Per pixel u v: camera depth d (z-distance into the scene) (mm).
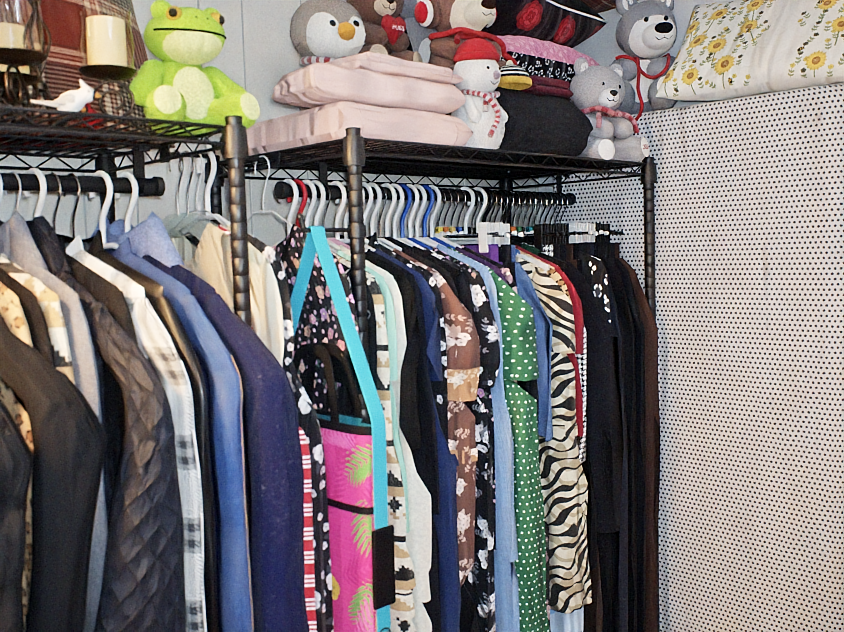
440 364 1474
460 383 1524
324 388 1412
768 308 1826
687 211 1947
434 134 1533
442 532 1512
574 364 1764
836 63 1672
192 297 1188
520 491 1617
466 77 1597
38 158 1507
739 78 1808
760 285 1834
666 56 2047
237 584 1148
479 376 1583
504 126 1649
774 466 1849
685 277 1961
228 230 1328
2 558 922
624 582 1911
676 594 2047
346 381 1325
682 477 2011
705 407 1952
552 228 1871
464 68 1597
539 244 1848
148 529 1037
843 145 1701
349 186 1370
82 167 1564
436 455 1473
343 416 1342
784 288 1797
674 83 1909
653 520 2001
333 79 1377
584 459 1807
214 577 1137
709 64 1866
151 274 1229
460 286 1574
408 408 1419
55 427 970
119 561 1025
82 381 1071
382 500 1258
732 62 1828
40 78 1151
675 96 1918
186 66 1263
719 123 1877
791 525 1835
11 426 930
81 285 1138
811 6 1772
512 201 1973
